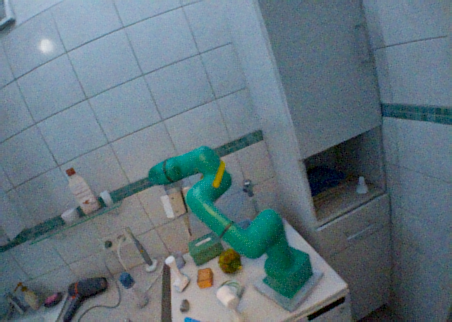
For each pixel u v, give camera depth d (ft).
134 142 3.210
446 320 2.650
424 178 2.465
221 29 3.030
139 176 3.359
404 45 2.046
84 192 2.996
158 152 3.325
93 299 3.265
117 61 2.862
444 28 1.571
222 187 2.242
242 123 3.477
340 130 2.646
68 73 2.759
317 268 2.536
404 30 1.964
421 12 1.701
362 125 2.696
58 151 3.000
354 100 2.576
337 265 3.289
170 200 2.709
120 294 3.197
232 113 3.400
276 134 3.034
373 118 2.705
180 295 2.874
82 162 3.118
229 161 3.603
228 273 2.864
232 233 1.928
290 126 2.562
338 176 3.343
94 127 3.030
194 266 3.310
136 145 3.227
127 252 3.659
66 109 2.879
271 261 2.294
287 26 2.179
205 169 2.241
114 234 3.489
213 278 2.966
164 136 3.280
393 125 2.633
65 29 2.591
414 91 2.172
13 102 2.673
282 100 2.457
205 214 2.006
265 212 2.182
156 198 3.512
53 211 3.206
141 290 2.848
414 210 2.785
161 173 2.454
